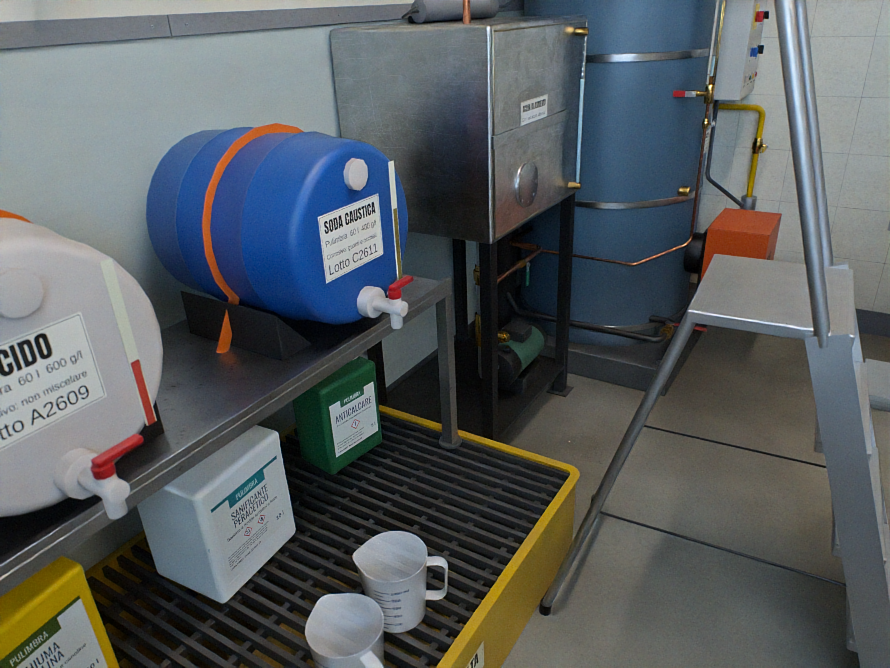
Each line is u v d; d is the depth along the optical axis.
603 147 2.179
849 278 1.232
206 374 1.208
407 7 1.925
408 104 1.631
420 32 1.537
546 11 2.125
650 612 1.532
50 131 1.170
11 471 0.781
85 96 1.209
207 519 1.210
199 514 1.197
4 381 0.753
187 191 1.223
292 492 1.594
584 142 2.197
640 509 1.840
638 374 2.366
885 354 2.548
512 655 1.447
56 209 1.206
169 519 1.247
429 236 2.286
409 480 1.616
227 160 1.196
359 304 1.274
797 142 0.944
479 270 1.730
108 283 0.835
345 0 1.716
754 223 2.306
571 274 2.220
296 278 1.135
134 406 0.905
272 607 1.289
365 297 1.267
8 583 0.795
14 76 1.104
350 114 1.735
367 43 1.623
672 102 2.119
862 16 2.310
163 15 1.298
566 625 1.510
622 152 2.173
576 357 2.475
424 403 2.158
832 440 1.088
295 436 1.802
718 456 2.034
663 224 2.301
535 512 1.522
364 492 1.607
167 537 1.279
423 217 1.744
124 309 0.861
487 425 1.933
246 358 1.257
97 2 1.193
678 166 2.230
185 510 1.208
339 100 1.735
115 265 0.844
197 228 1.213
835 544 1.172
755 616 1.511
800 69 0.911
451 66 1.531
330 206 1.157
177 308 1.471
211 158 1.226
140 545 1.475
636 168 2.193
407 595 1.178
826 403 1.071
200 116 1.421
